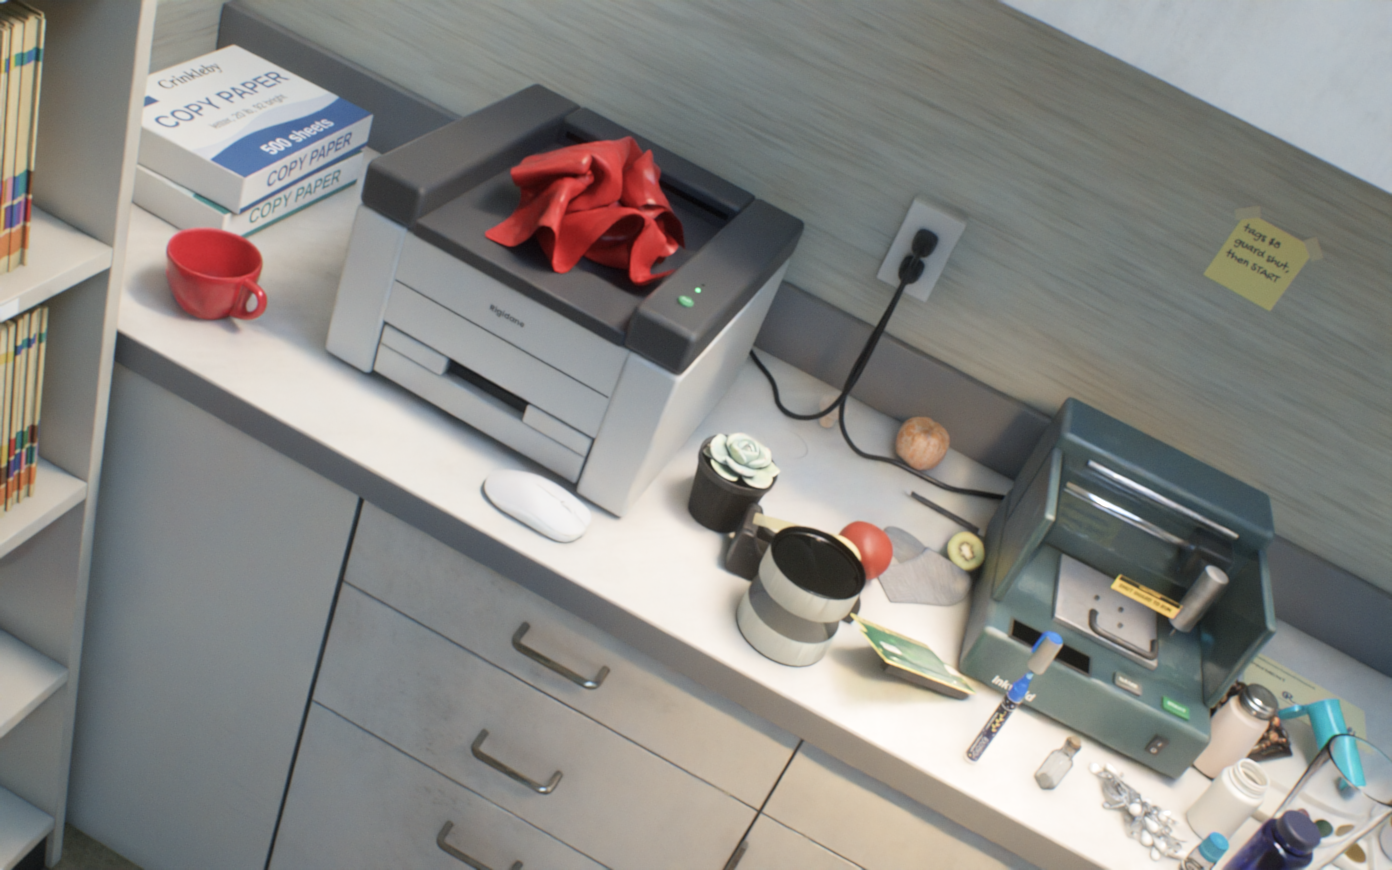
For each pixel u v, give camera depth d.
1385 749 1.538
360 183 1.731
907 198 1.619
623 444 1.321
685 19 1.608
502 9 1.681
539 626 1.359
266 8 1.793
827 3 1.543
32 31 1.029
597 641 1.342
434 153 1.344
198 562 1.493
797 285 1.721
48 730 1.625
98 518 1.517
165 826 1.759
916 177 1.603
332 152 1.621
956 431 1.717
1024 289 1.622
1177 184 1.505
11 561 1.495
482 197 1.378
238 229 1.506
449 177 1.320
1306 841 1.190
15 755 1.677
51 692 1.535
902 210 1.628
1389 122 1.102
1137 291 1.576
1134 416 1.649
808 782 1.335
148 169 1.484
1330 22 1.083
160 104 1.508
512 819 1.511
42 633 1.538
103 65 1.136
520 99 1.527
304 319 1.450
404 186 1.281
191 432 1.402
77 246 1.208
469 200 1.363
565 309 1.275
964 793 1.232
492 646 1.394
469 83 1.744
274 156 1.506
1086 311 1.609
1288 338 1.542
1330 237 1.475
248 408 1.310
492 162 1.400
